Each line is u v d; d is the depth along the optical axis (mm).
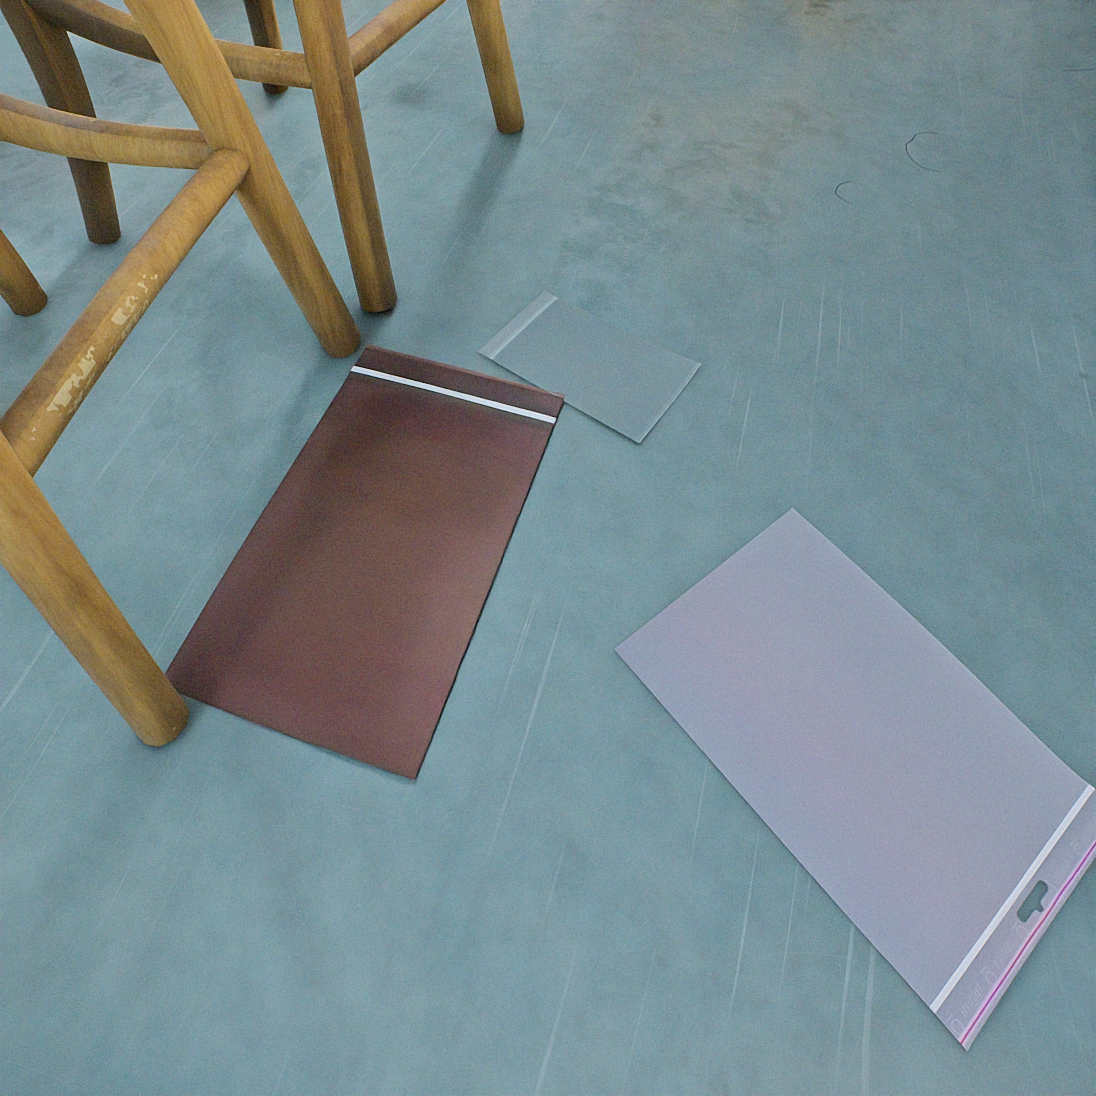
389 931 382
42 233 712
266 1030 352
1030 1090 351
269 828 408
